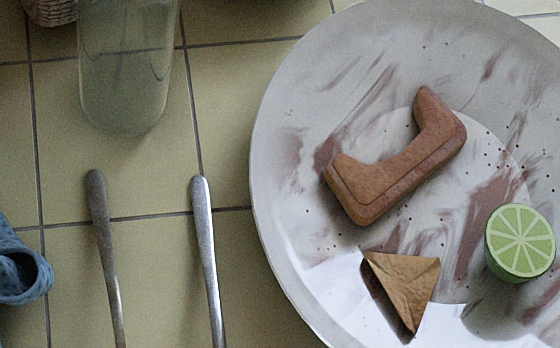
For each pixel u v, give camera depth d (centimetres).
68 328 72.9
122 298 73.8
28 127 78.9
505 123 78.5
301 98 77.9
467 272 74.2
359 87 79.1
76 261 74.8
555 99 78.2
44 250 75.1
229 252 75.2
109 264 72.9
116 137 78.6
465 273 74.2
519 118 78.4
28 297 69.1
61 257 74.9
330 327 70.6
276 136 76.4
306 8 83.2
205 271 73.1
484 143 78.1
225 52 81.6
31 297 69.3
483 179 77.0
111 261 73.1
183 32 82.2
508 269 71.1
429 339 71.5
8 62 81.0
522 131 78.1
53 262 74.8
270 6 83.3
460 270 74.2
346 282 73.1
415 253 74.7
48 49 81.5
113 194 76.8
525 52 79.3
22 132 78.7
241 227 76.0
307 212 75.0
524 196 76.5
